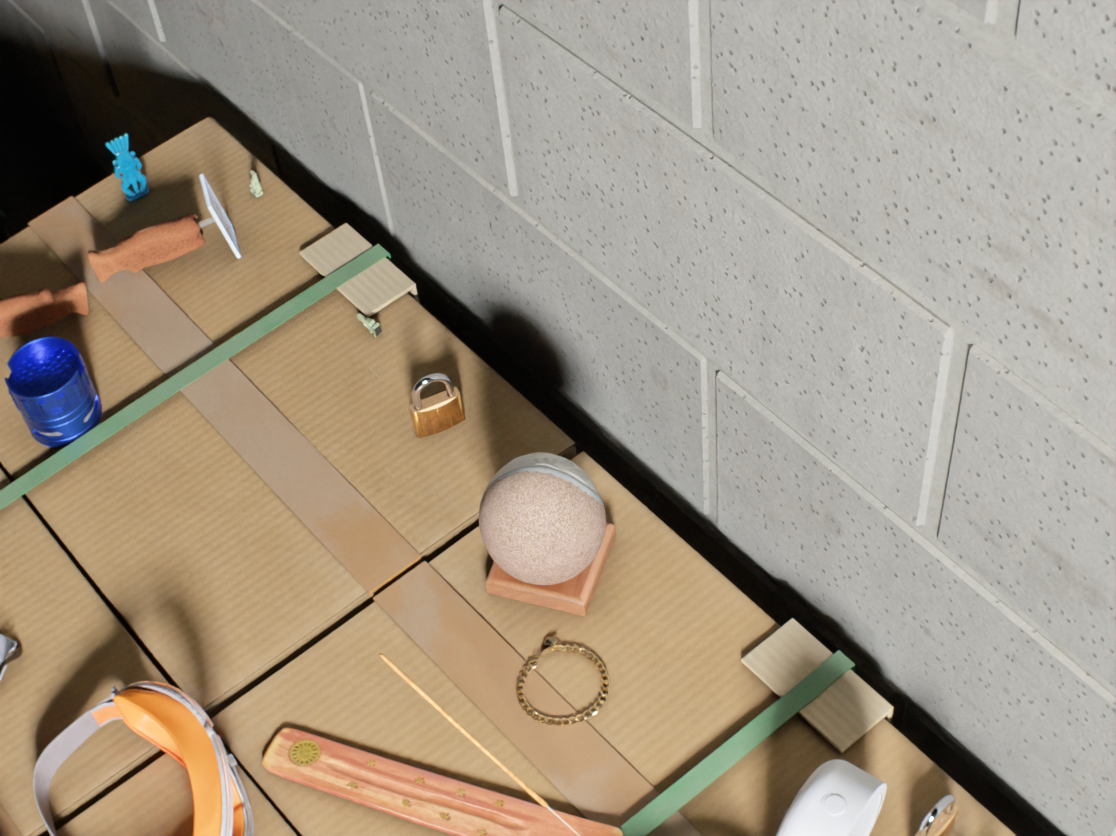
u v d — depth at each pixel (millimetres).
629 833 1151
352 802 1189
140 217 1552
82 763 1220
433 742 1214
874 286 973
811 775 1086
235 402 1411
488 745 1209
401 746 1214
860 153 912
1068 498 939
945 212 882
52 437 1390
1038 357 889
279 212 1540
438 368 1417
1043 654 1055
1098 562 950
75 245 1535
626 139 1102
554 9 1080
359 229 1604
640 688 1228
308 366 1430
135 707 1173
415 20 1245
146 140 2018
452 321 1549
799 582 1282
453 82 1256
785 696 1206
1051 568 993
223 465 1374
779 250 1033
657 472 1379
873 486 1107
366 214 1568
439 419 1366
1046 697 1082
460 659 1251
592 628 1260
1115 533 921
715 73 979
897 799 1159
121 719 1240
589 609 1270
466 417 1385
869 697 1202
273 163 1695
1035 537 989
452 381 1408
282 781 1202
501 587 1271
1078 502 933
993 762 1195
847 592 1228
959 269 901
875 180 916
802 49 899
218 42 1620
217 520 1343
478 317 1502
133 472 1377
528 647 1255
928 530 1093
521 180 1261
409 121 1373
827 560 1224
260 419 1398
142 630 1286
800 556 1255
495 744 1209
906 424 1031
